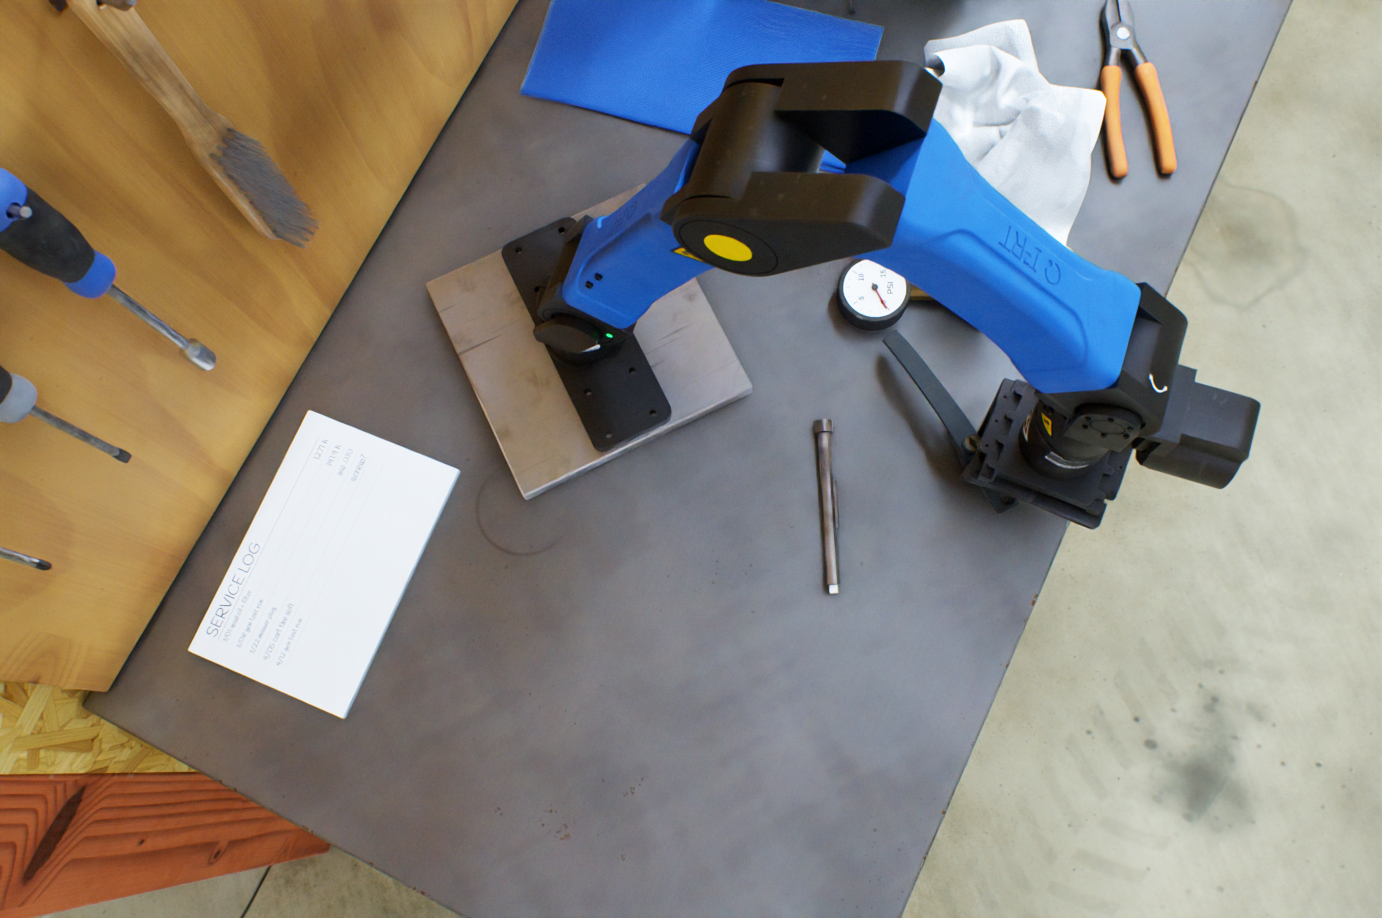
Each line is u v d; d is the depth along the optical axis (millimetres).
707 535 935
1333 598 1783
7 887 952
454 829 888
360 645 919
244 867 1449
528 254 974
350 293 1000
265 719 915
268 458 967
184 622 936
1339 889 1682
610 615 922
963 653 903
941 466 940
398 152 974
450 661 919
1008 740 1753
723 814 882
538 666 915
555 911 870
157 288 758
